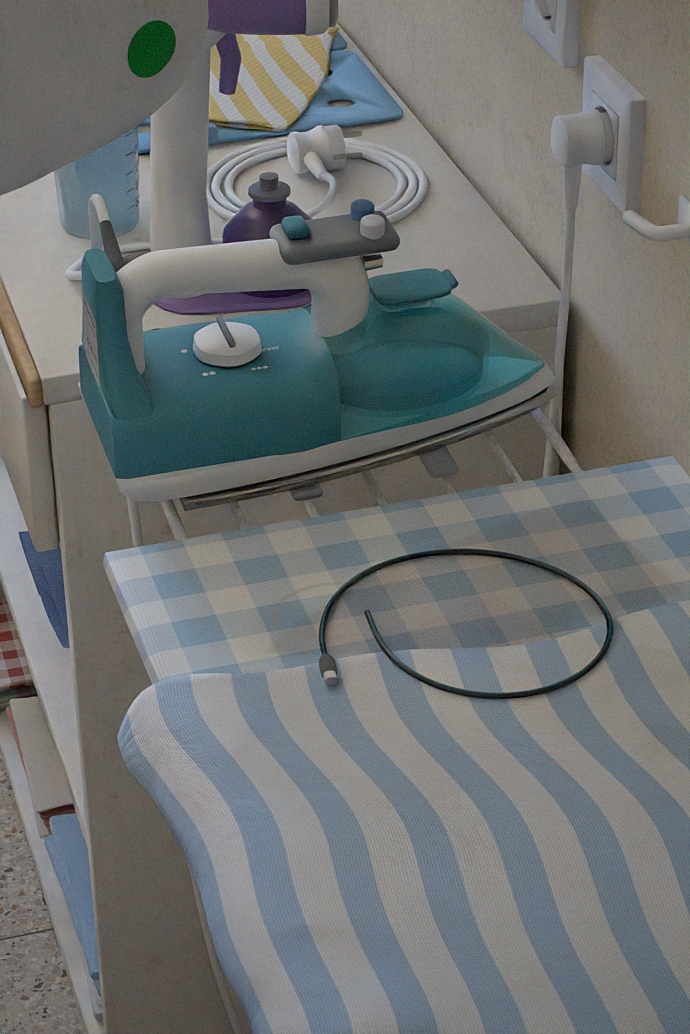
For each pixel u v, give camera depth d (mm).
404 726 1295
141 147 2005
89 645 1814
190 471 1487
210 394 1480
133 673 1840
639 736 1285
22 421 1729
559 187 1791
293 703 1313
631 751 1275
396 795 1246
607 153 1645
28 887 2519
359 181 1957
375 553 1440
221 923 1185
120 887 1945
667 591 1402
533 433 1833
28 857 2559
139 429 1465
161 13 823
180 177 1726
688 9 1513
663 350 1647
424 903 1176
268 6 1636
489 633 1369
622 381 1732
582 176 1741
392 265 1828
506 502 1486
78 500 1746
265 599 1400
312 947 1147
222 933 1181
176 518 1506
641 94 1609
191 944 1998
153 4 820
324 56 2161
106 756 1873
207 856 1222
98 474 1740
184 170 1724
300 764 1268
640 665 1339
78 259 1843
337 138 1950
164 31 827
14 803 2635
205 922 1877
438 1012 1109
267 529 1463
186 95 1694
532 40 1794
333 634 1370
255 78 2116
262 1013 1128
